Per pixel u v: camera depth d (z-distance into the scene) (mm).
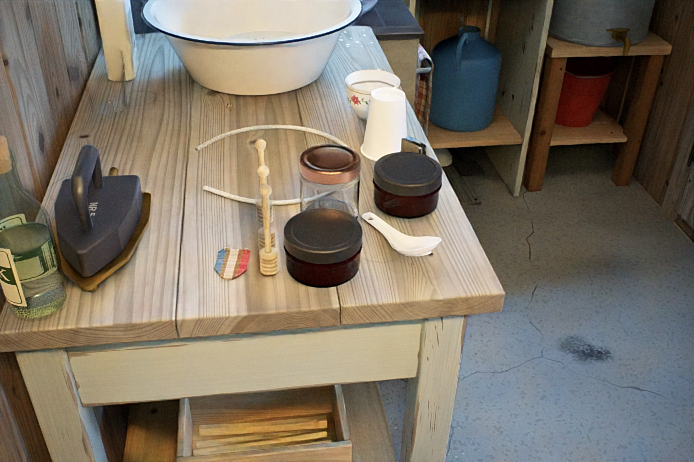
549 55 2198
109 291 764
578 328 1910
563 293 2030
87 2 1354
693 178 2215
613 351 1840
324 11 1306
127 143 1036
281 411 1318
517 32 2310
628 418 1658
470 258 824
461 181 2505
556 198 2448
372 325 813
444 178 971
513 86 2378
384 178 867
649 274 2109
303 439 1255
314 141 1051
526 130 2306
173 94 1178
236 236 851
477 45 2249
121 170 973
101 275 751
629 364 1802
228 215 887
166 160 997
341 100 1169
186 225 868
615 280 2083
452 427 1630
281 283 780
